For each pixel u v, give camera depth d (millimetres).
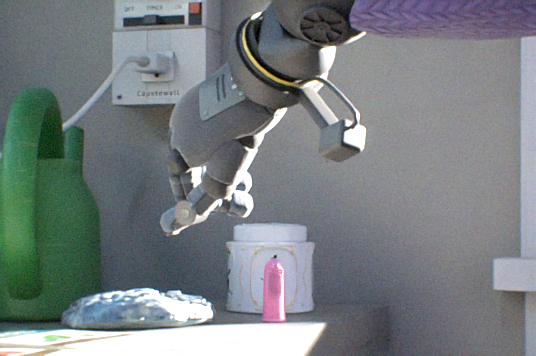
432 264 1217
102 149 1339
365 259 1239
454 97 1212
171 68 1263
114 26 1290
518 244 1190
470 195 1206
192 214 879
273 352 918
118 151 1332
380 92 1237
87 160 1344
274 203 1272
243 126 844
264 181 1276
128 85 1282
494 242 1197
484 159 1202
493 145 1199
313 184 1259
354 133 775
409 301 1224
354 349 1106
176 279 1307
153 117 1319
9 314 1024
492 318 1197
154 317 965
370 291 1237
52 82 1360
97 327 961
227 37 1293
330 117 798
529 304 1172
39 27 1367
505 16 743
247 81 817
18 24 1375
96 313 954
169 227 890
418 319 1221
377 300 1235
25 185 985
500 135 1197
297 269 1114
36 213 1028
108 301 960
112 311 957
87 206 1069
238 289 1117
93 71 1344
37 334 907
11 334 908
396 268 1229
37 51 1367
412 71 1227
